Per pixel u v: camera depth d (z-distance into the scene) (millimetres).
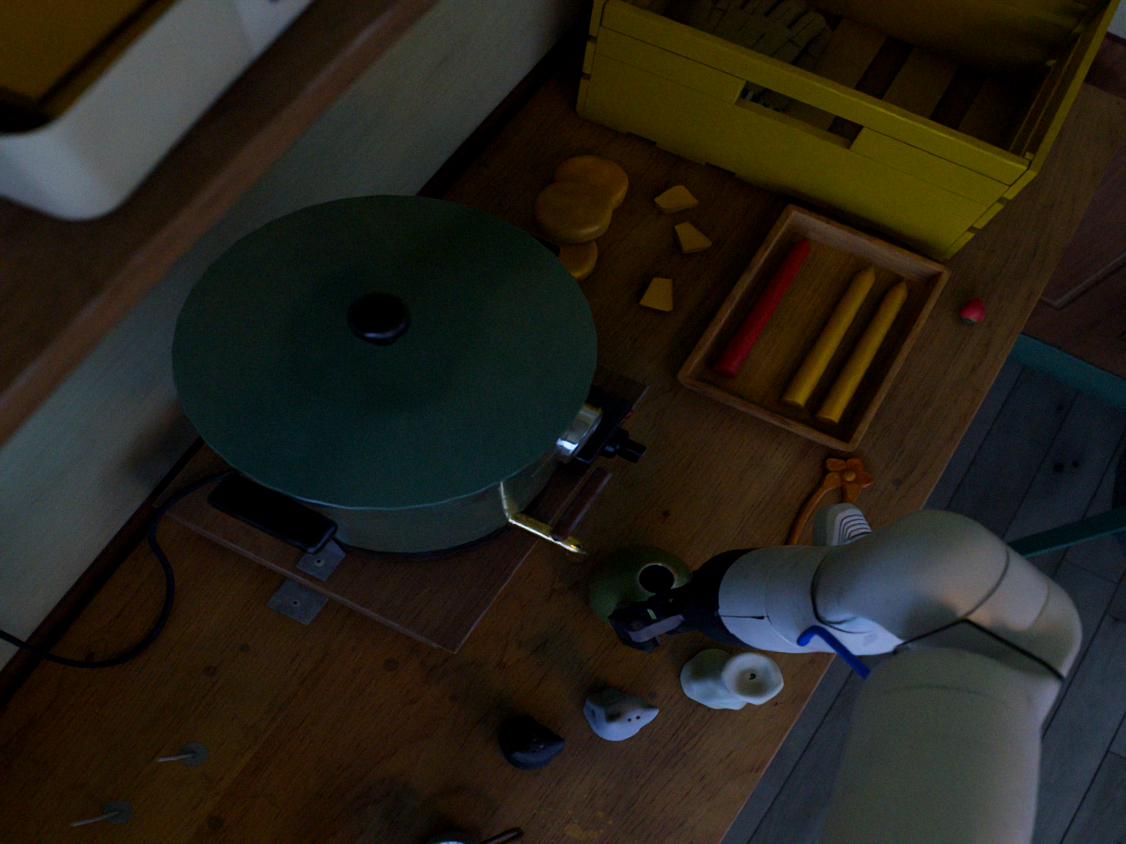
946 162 867
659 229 1001
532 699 843
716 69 881
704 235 993
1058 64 991
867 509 918
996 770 347
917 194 927
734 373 930
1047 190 1052
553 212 937
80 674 824
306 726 823
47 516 712
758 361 951
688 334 965
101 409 689
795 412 937
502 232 576
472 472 527
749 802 1558
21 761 797
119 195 257
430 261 559
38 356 250
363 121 766
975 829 323
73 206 250
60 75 245
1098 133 1084
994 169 848
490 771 821
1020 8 983
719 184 1024
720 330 950
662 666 859
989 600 432
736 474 921
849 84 1070
